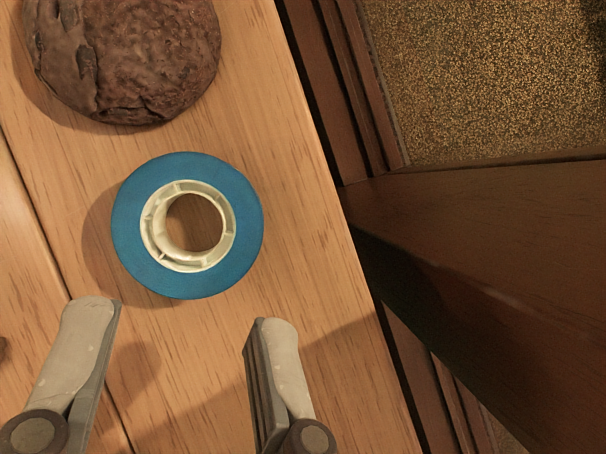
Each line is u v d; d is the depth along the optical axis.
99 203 0.176
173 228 0.179
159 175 0.158
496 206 0.282
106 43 0.151
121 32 0.150
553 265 0.158
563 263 0.156
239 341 0.186
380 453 0.196
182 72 0.158
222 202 0.170
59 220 0.175
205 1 0.162
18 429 0.076
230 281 0.164
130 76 0.154
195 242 0.180
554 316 0.123
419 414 1.045
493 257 0.187
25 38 0.158
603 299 0.122
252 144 0.179
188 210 0.179
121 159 0.175
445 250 0.221
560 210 0.224
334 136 0.970
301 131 0.181
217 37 0.167
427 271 0.221
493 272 0.170
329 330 0.189
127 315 0.181
